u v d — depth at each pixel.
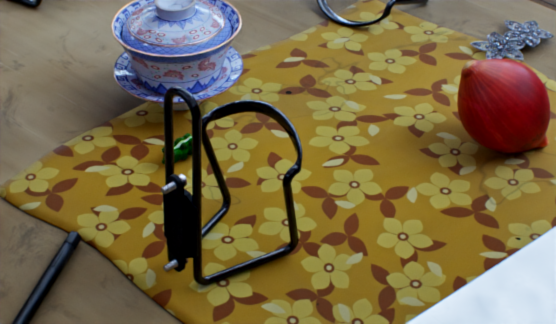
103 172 0.874
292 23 1.055
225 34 0.902
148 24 0.894
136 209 0.839
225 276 0.777
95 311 0.756
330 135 0.914
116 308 0.759
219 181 0.819
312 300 0.765
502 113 0.849
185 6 0.902
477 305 0.738
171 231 0.753
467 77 0.862
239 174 0.874
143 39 0.886
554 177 0.871
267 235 0.818
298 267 0.791
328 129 0.920
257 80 0.976
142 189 0.858
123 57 0.948
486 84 0.853
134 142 0.905
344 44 1.023
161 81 0.900
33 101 0.953
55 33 1.042
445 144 0.905
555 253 0.778
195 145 0.703
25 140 0.909
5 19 1.063
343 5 1.082
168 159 0.732
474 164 0.884
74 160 0.886
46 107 0.946
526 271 0.764
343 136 0.913
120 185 0.862
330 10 1.062
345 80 0.977
